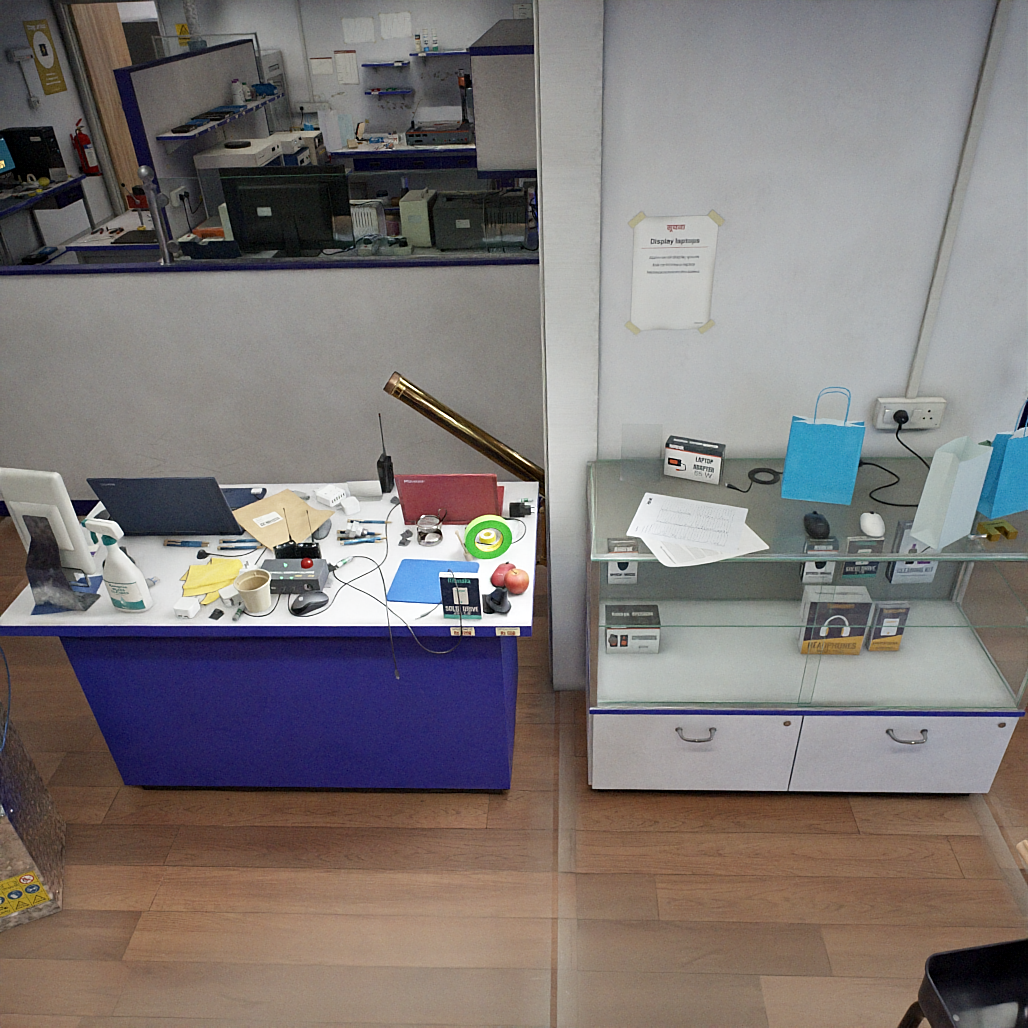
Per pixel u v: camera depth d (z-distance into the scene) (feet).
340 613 7.138
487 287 11.193
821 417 7.875
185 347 11.833
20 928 7.649
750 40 6.211
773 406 7.832
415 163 26.120
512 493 8.661
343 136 26.644
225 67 19.790
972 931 7.341
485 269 11.061
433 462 12.711
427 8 25.725
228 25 26.180
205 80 18.691
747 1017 6.808
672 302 7.319
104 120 28.178
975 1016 4.908
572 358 7.604
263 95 20.892
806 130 6.530
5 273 11.298
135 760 8.496
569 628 9.372
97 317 11.636
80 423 12.572
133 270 11.208
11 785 7.319
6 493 6.887
